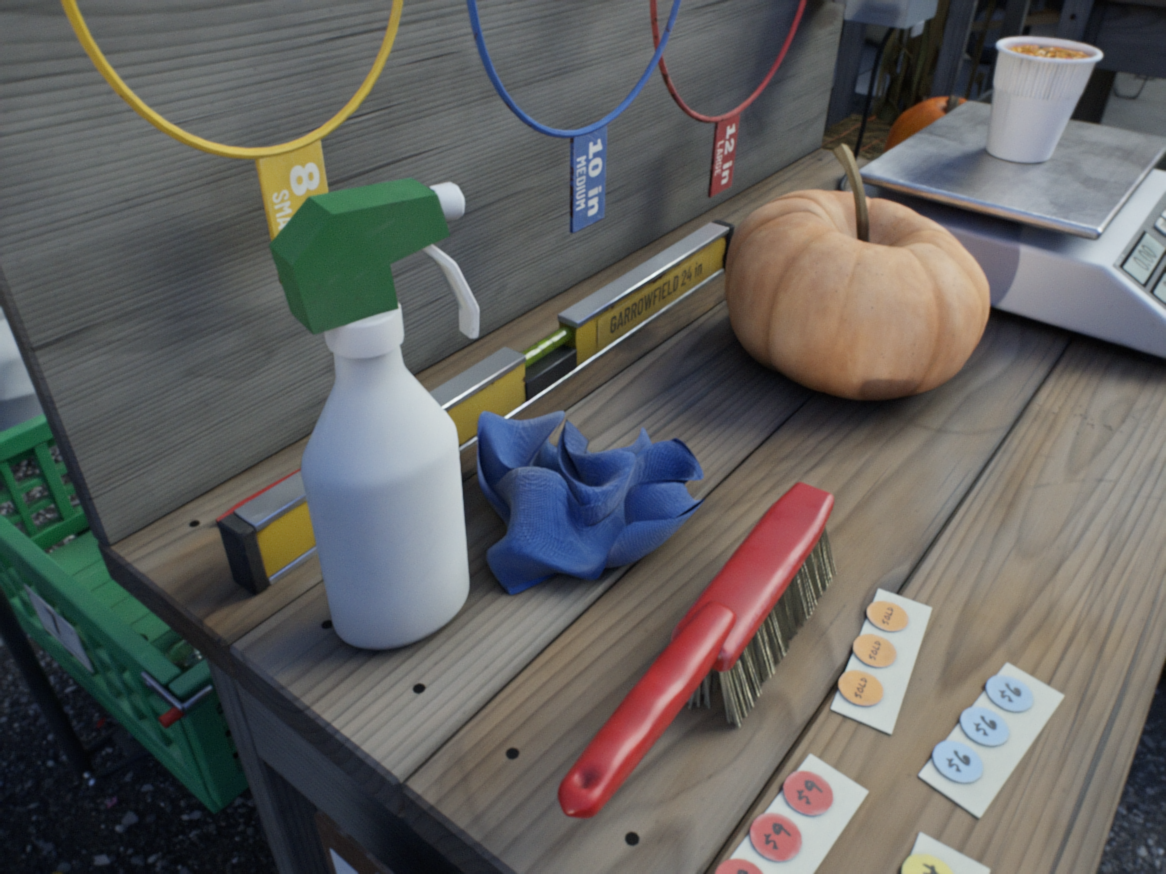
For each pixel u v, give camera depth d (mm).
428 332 781
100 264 531
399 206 413
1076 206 828
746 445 716
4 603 1006
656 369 806
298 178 556
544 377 755
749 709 509
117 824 1360
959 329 701
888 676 531
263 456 685
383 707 509
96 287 534
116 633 946
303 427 707
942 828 455
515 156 785
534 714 507
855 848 446
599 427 732
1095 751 493
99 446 574
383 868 534
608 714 508
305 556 599
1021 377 805
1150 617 574
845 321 692
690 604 576
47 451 1272
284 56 575
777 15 1058
